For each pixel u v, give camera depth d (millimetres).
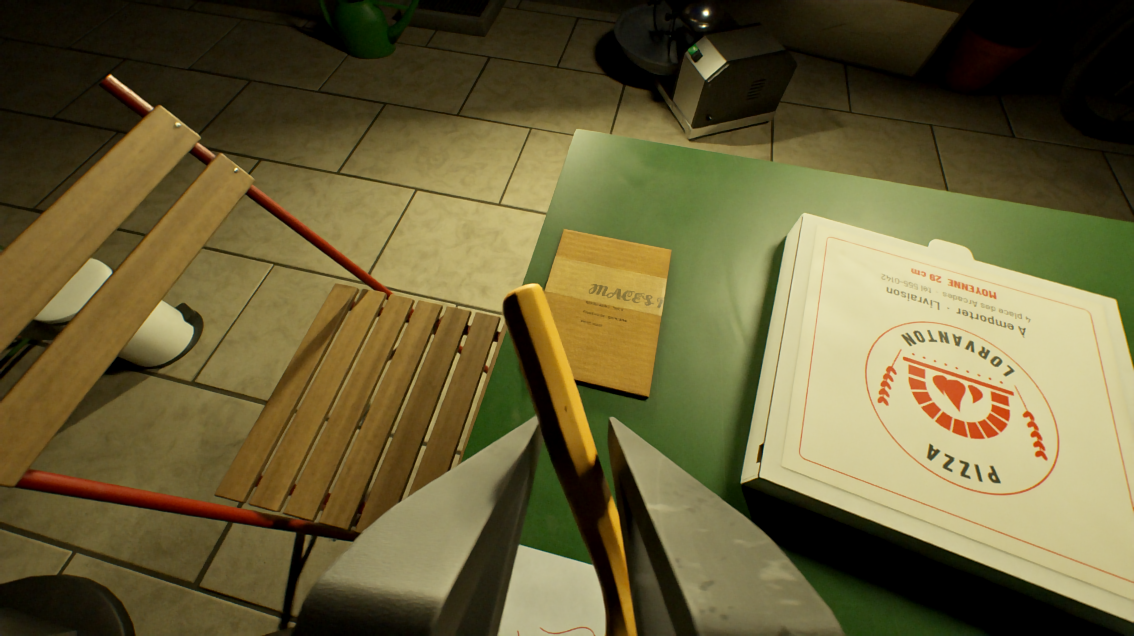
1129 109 1543
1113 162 1590
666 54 1736
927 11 1618
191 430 1095
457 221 1432
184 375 1164
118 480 1037
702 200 528
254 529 987
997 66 1648
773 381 378
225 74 1804
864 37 1760
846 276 427
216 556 960
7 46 1889
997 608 330
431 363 687
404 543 70
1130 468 341
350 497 591
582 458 116
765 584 63
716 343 436
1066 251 495
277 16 2022
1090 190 1519
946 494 331
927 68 1861
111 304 457
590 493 121
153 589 930
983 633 322
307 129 1645
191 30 1960
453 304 1279
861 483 334
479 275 1328
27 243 408
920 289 420
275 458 615
